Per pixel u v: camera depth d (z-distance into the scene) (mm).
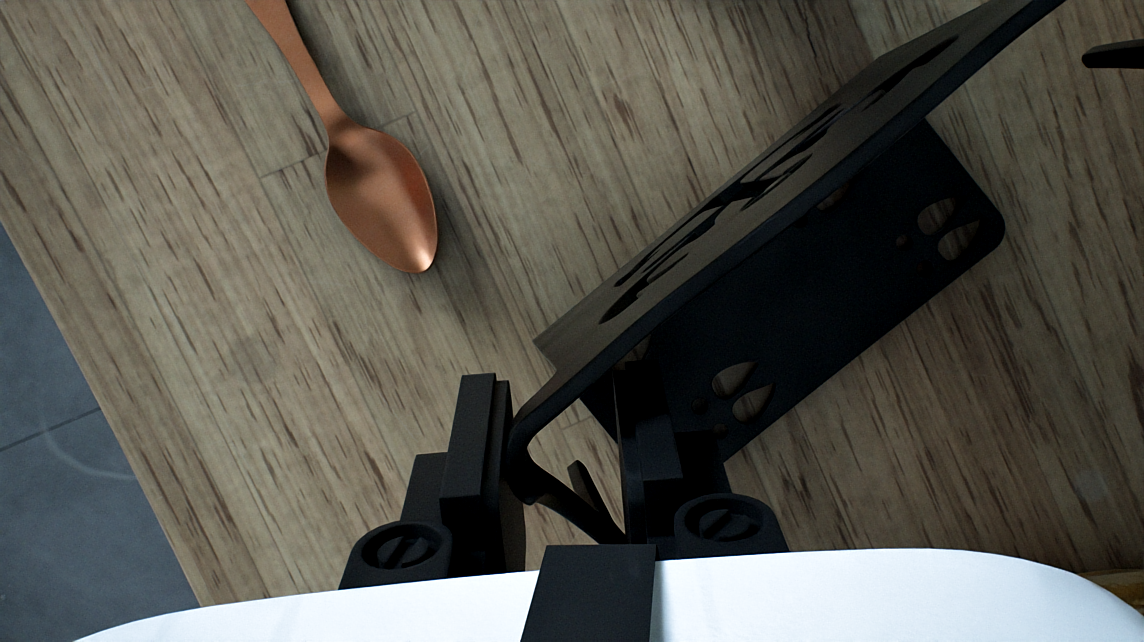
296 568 290
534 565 293
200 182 280
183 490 287
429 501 154
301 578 291
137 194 279
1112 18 284
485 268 284
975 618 92
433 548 137
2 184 278
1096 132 287
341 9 277
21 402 1188
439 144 281
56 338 1183
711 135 283
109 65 276
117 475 1200
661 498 139
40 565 1206
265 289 283
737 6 280
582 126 282
